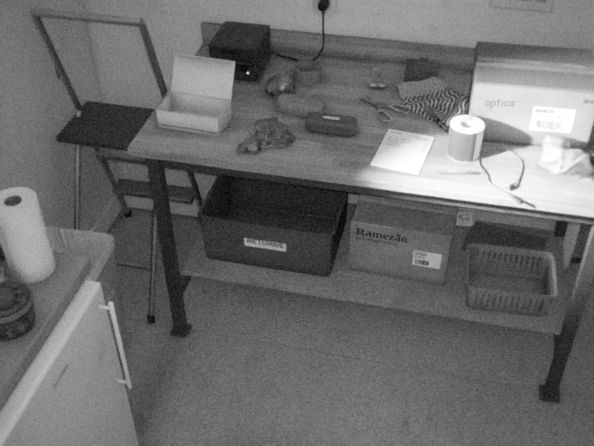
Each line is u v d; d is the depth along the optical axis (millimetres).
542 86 2322
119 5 3007
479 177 2321
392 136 2489
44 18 2781
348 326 3057
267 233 2873
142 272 3304
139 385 2842
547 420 2711
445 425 2698
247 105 2647
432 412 2741
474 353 2946
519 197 2245
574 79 2352
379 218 2841
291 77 2792
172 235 2742
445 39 2789
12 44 2611
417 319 3083
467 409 2749
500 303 2835
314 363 2915
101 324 2078
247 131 2523
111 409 2227
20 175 2772
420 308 2824
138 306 3151
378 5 2767
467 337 3008
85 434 2076
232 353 2956
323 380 2853
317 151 2433
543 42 2714
